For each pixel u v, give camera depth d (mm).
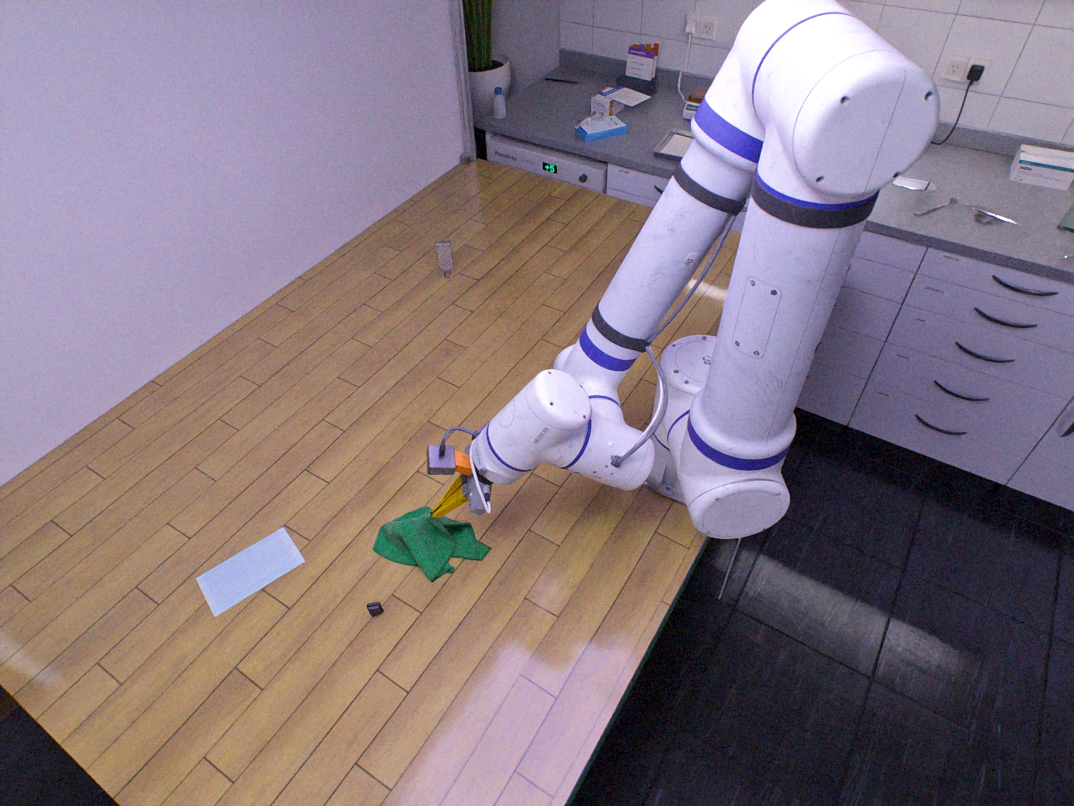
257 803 1007
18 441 1437
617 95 2407
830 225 735
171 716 1098
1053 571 2121
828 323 2219
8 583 1278
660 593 1216
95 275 1445
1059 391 1945
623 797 1731
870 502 2322
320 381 1629
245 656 1163
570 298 1817
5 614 1234
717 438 1008
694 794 1730
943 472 2398
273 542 1317
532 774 1020
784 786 1736
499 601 1217
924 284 1966
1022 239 1819
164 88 1423
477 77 2651
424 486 1400
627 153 2238
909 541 2212
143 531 1349
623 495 1367
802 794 1722
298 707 1101
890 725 1827
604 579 1239
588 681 1113
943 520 2263
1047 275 1749
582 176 2364
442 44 2078
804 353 878
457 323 1762
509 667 1133
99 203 1398
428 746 1053
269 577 1263
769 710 1865
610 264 1918
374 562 1281
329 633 1186
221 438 1513
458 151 2339
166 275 1584
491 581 1245
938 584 2105
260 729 1079
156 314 1599
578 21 2651
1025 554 2165
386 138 2024
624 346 1052
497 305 1808
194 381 1645
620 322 1030
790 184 723
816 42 679
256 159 1673
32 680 1148
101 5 1270
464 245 2011
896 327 2095
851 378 2297
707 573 2159
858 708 1860
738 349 898
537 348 1683
